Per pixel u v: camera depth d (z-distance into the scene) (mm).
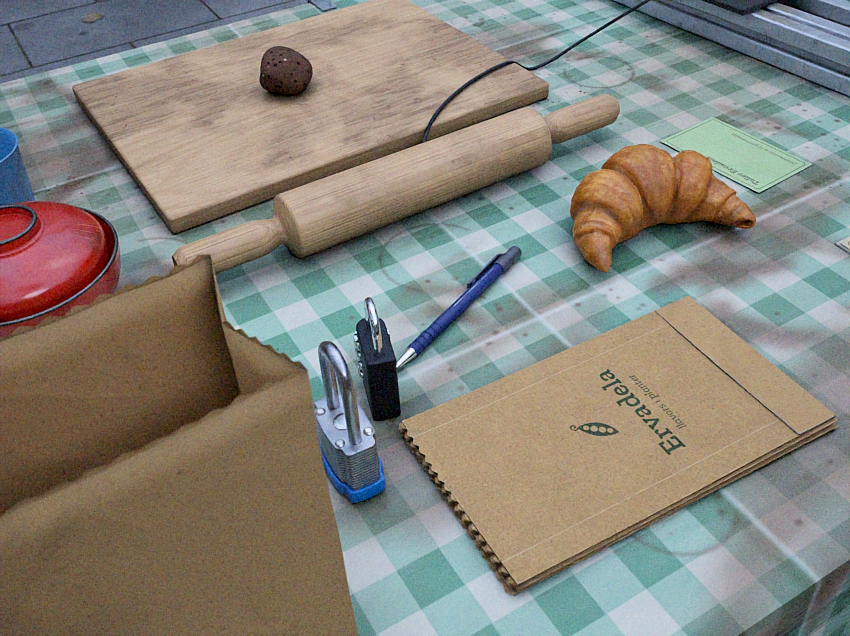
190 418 327
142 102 770
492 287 580
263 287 591
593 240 577
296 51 770
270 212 659
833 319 542
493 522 430
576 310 559
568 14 912
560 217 637
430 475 463
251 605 299
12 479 294
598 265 570
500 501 440
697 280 576
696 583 409
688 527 433
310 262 610
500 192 665
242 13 2798
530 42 865
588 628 395
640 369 506
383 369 468
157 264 616
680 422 474
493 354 532
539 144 656
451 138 636
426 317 560
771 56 798
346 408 414
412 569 422
